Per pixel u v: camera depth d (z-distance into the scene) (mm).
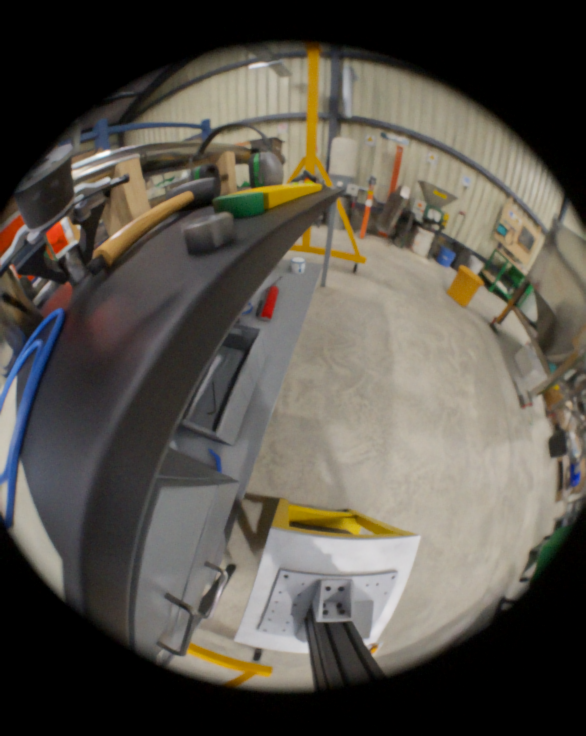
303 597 150
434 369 992
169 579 70
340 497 636
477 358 1057
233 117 1051
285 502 548
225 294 74
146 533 67
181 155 190
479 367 1006
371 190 1538
